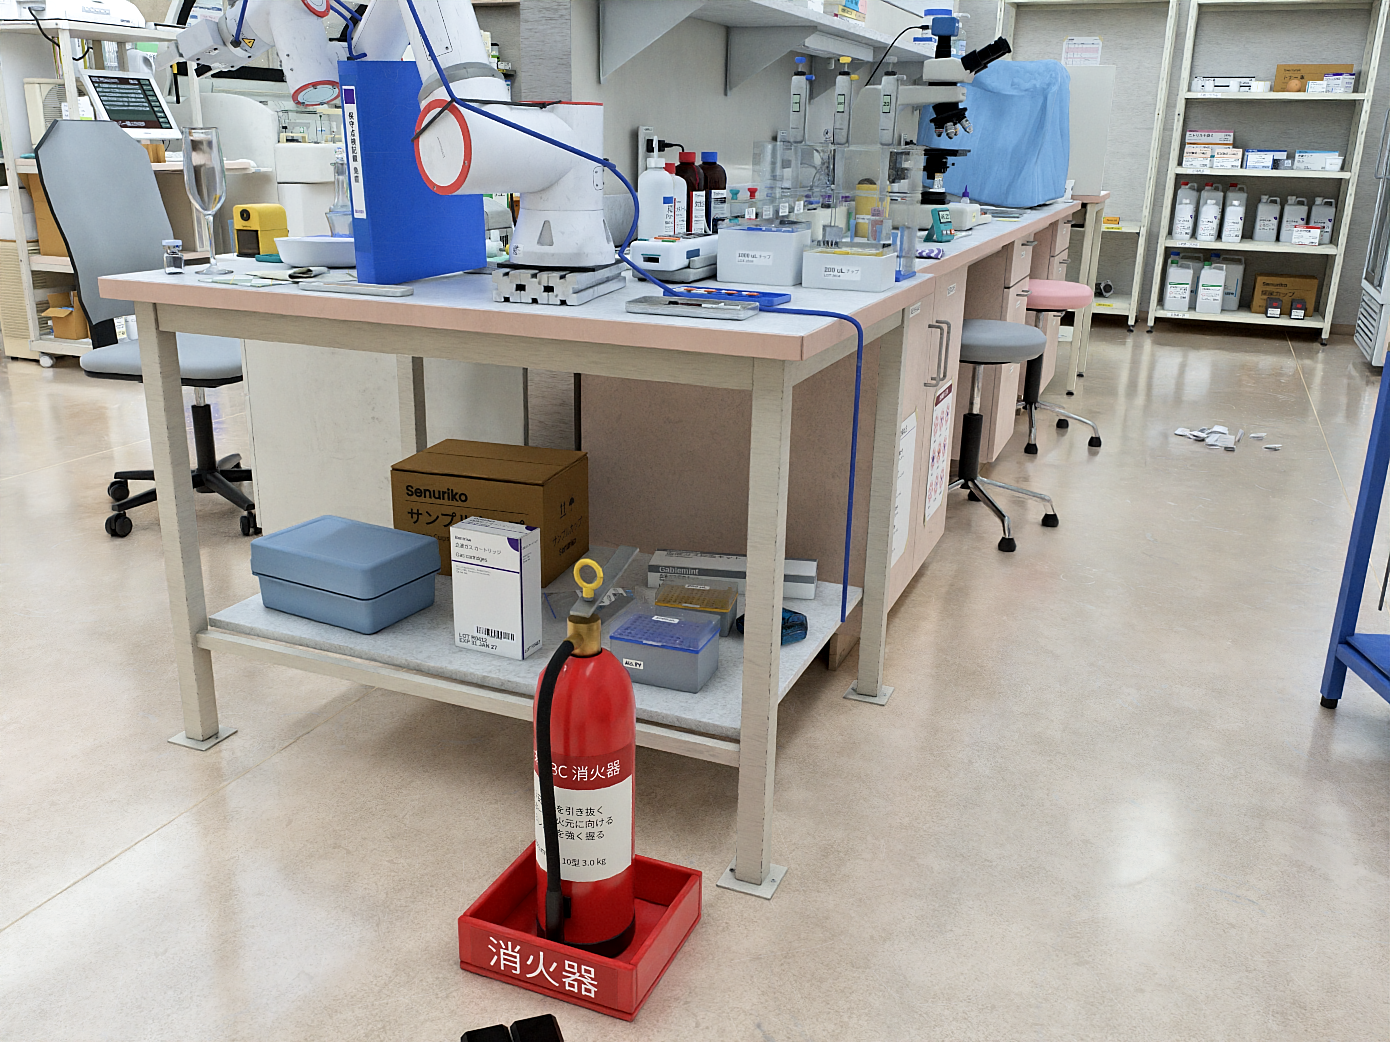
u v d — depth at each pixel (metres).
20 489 3.434
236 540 3.049
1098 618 2.662
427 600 2.059
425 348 1.657
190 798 1.879
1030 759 2.049
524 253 1.646
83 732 2.076
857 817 1.864
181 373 2.940
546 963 1.448
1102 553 3.083
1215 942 1.589
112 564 2.866
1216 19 6.567
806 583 2.133
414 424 2.491
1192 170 6.399
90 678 2.277
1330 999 1.487
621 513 2.462
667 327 1.468
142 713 2.146
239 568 2.857
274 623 1.991
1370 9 6.289
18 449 3.851
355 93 1.656
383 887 1.669
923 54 3.733
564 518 2.224
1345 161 6.478
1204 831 1.845
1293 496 3.619
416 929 1.583
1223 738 2.135
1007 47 2.930
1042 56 6.950
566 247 1.632
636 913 1.605
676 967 1.521
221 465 3.358
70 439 3.984
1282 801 1.934
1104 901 1.670
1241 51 6.563
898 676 2.355
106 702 2.184
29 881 1.666
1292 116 6.554
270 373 2.792
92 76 4.981
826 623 2.037
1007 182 3.969
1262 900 1.680
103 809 1.844
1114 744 2.106
